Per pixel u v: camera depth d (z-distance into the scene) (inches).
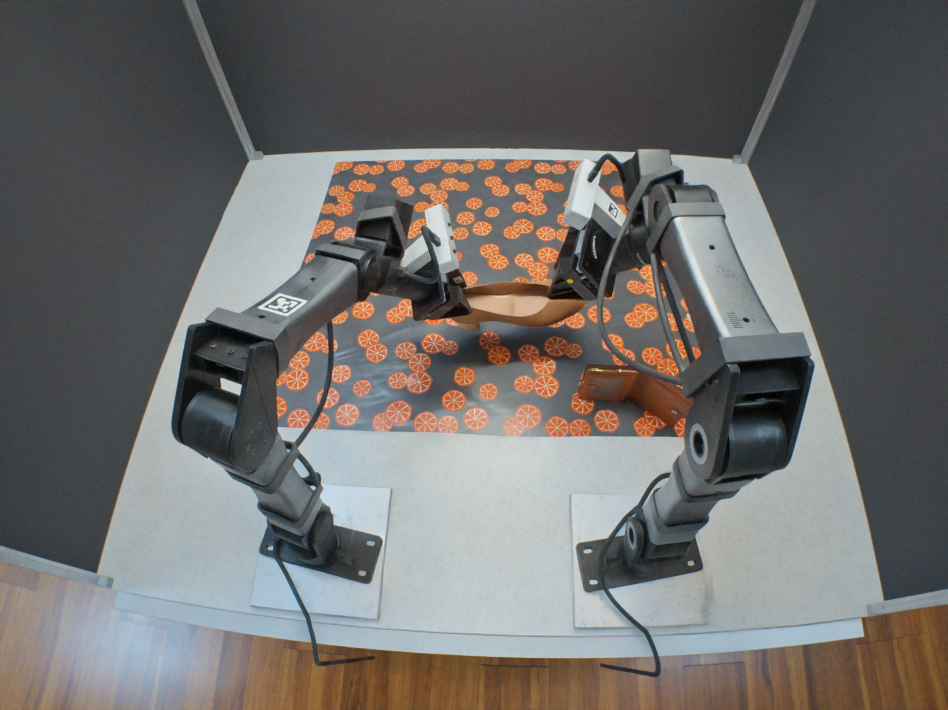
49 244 25.59
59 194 25.97
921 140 24.29
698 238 18.29
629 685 49.34
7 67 20.86
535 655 26.89
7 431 22.86
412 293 28.14
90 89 27.22
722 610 27.39
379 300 39.99
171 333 38.88
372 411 35.03
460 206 45.20
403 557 29.93
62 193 26.21
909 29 23.93
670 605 27.32
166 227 37.41
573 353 36.87
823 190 35.10
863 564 27.91
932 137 23.40
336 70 42.40
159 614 28.18
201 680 50.24
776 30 36.01
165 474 32.96
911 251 26.01
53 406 26.40
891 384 27.99
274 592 28.43
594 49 39.74
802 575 27.99
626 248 23.85
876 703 45.29
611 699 48.71
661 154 22.70
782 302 38.73
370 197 25.44
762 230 42.93
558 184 46.38
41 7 22.22
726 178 46.65
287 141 49.24
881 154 28.03
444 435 33.98
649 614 27.14
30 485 24.31
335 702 49.39
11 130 21.78
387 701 49.46
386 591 28.91
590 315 38.56
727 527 29.94
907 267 26.44
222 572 29.53
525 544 30.10
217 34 38.83
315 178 48.26
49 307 25.94
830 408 33.72
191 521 31.23
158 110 34.68
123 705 48.21
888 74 26.29
